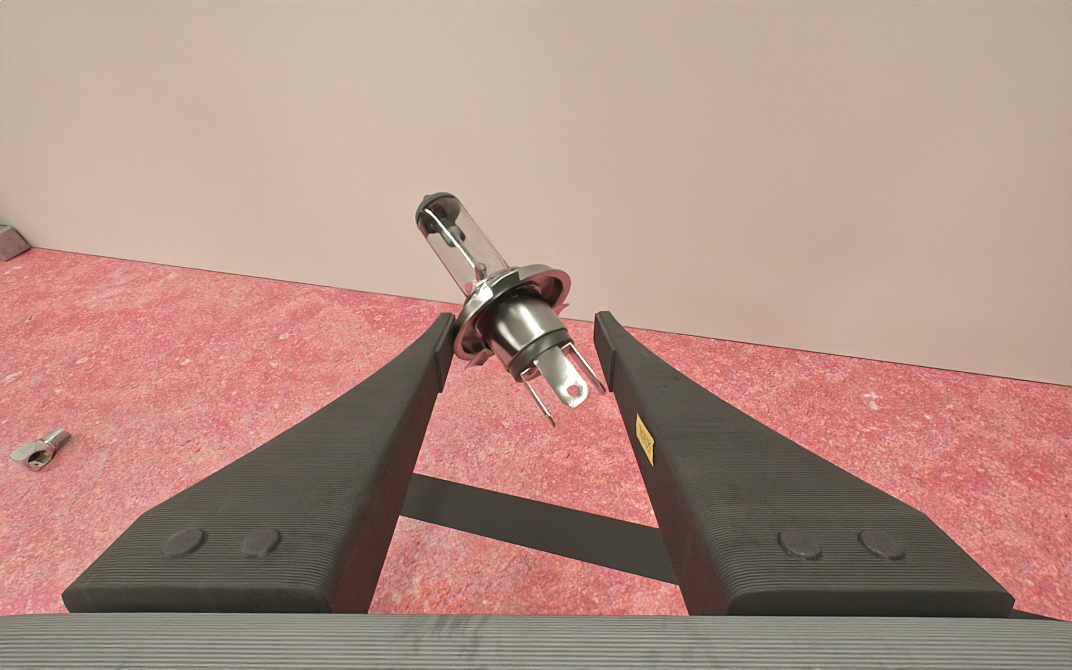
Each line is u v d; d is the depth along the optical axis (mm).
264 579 53
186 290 412
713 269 295
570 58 234
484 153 281
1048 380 287
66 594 53
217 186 357
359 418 85
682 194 267
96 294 415
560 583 219
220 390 321
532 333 128
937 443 263
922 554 54
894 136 221
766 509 61
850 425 274
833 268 274
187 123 323
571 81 241
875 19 194
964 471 249
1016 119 204
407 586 221
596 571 222
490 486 257
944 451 259
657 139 249
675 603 210
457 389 311
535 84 246
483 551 232
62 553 242
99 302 406
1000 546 221
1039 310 259
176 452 285
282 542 57
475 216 314
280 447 76
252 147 323
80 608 54
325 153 311
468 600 215
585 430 281
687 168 256
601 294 332
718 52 216
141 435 296
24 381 338
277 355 344
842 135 226
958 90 203
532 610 211
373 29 248
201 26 272
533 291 137
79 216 428
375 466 72
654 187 268
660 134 247
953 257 252
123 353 355
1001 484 243
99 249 456
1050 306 256
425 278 367
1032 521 228
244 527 60
